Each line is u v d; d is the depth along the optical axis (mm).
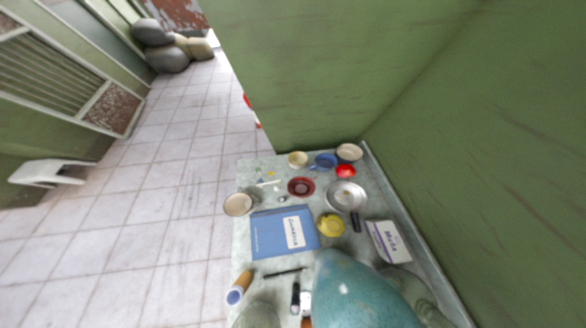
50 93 1173
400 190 412
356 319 172
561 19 142
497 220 218
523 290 206
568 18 138
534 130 170
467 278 278
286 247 393
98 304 883
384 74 283
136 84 2063
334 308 187
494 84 194
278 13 173
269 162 568
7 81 1077
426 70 277
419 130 316
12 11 1159
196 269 960
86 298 901
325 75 269
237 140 1592
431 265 336
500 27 180
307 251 398
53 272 984
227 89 2183
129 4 2206
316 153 583
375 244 379
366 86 309
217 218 1137
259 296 351
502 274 225
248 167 559
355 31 202
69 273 977
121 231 1113
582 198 149
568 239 162
